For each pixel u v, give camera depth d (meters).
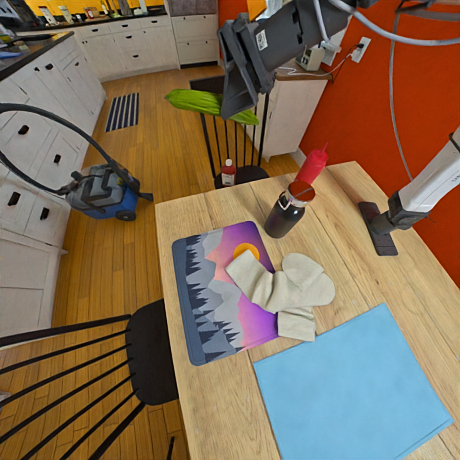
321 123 1.204
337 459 0.227
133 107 2.216
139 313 0.600
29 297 0.780
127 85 2.669
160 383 0.496
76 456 0.637
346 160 1.090
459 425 0.246
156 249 1.184
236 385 0.284
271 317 0.341
